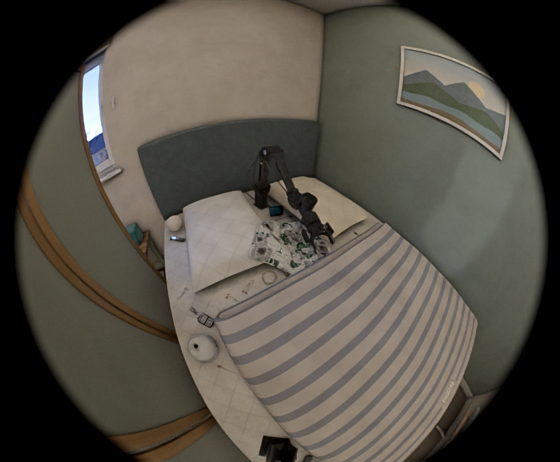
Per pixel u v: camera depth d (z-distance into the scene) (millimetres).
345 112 839
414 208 738
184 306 519
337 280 543
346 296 496
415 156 595
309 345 381
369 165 913
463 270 483
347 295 498
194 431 133
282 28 334
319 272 565
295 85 783
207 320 484
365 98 645
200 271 544
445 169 458
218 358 398
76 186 174
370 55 365
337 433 159
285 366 335
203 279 537
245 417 249
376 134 746
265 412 271
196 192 949
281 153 678
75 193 173
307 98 904
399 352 325
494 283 246
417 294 475
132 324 337
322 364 337
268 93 765
